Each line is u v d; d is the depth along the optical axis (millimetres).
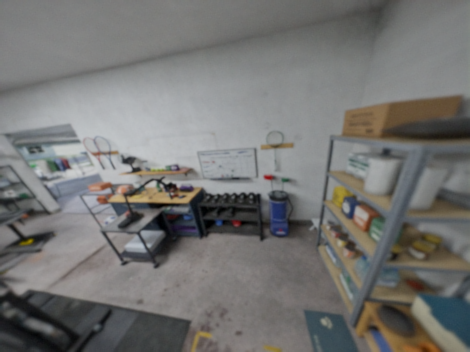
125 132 2137
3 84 1972
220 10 1083
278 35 1397
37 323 958
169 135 2036
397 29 1083
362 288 945
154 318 1267
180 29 1241
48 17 1013
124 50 1462
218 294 1414
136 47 1431
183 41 1404
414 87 991
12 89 2160
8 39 1181
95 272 1773
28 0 885
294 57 1445
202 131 1929
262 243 1989
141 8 1008
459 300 764
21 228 2908
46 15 996
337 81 1466
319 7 1138
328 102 1554
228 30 1306
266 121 1740
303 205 2139
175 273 1668
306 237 2025
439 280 917
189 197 1956
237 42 1473
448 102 723
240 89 1645
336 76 1451
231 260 1771
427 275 985
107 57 1557
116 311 1344
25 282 1724
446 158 843
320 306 1251
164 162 2242
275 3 1065
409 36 1002
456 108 728
